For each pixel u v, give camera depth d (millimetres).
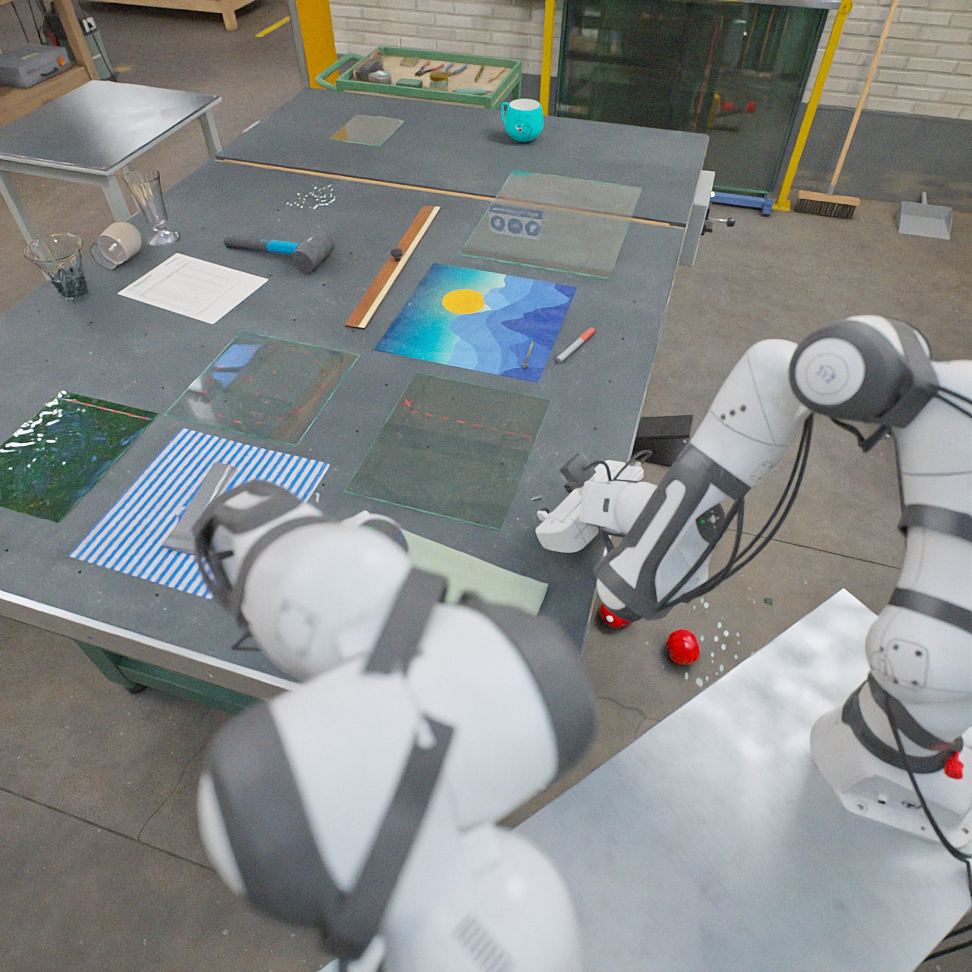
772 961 849
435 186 2100
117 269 1796
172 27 5966
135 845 1668
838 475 2460
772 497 2393
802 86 3406
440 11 3830
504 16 3752
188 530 1207
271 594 421
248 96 4895
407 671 366
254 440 1374
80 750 1821
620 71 3569
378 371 1516
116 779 1771
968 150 3542
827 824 952
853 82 3489
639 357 1544
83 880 1619
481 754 351
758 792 981
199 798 1740
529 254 1838
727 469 882
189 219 1971
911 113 3508
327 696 355
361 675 365
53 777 1775
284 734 340
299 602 402
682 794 979
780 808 966
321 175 2160
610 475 1110
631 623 2067
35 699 1916
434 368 1521
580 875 912
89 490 1288
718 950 856
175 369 1523
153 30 5913
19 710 1895
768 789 983
